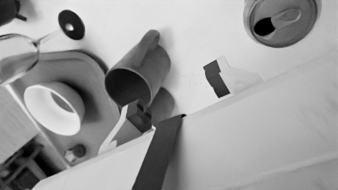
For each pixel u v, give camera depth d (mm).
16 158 2276
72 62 456
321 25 285
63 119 535
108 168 103
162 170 75
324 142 60
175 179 79
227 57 350
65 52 422
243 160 69
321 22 283
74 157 648
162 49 370
